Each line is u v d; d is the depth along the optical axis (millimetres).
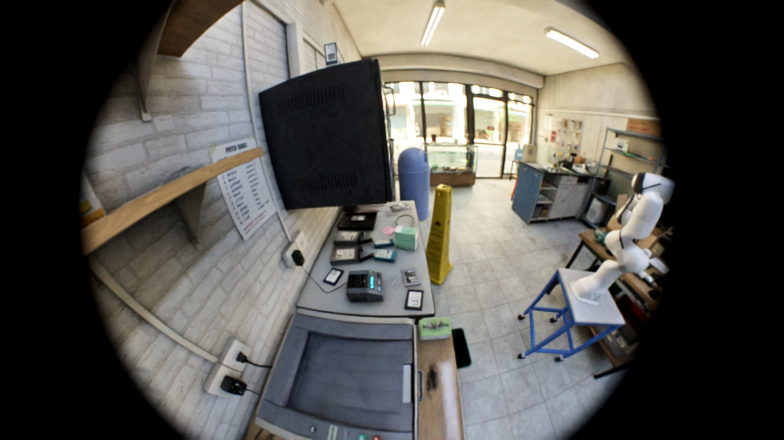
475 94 2822
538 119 2734
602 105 940
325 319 399
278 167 569
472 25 1182
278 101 443
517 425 284
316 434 132
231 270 353
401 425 155
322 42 855
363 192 595
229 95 307
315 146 524
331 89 427
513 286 1233
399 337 343
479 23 1097
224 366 202
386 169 550
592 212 1417
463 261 1689
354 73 398
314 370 283
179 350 129
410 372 274
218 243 321
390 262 839
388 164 541
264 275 493
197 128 234
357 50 2140
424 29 1493
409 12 1115
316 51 781
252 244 458
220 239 330
